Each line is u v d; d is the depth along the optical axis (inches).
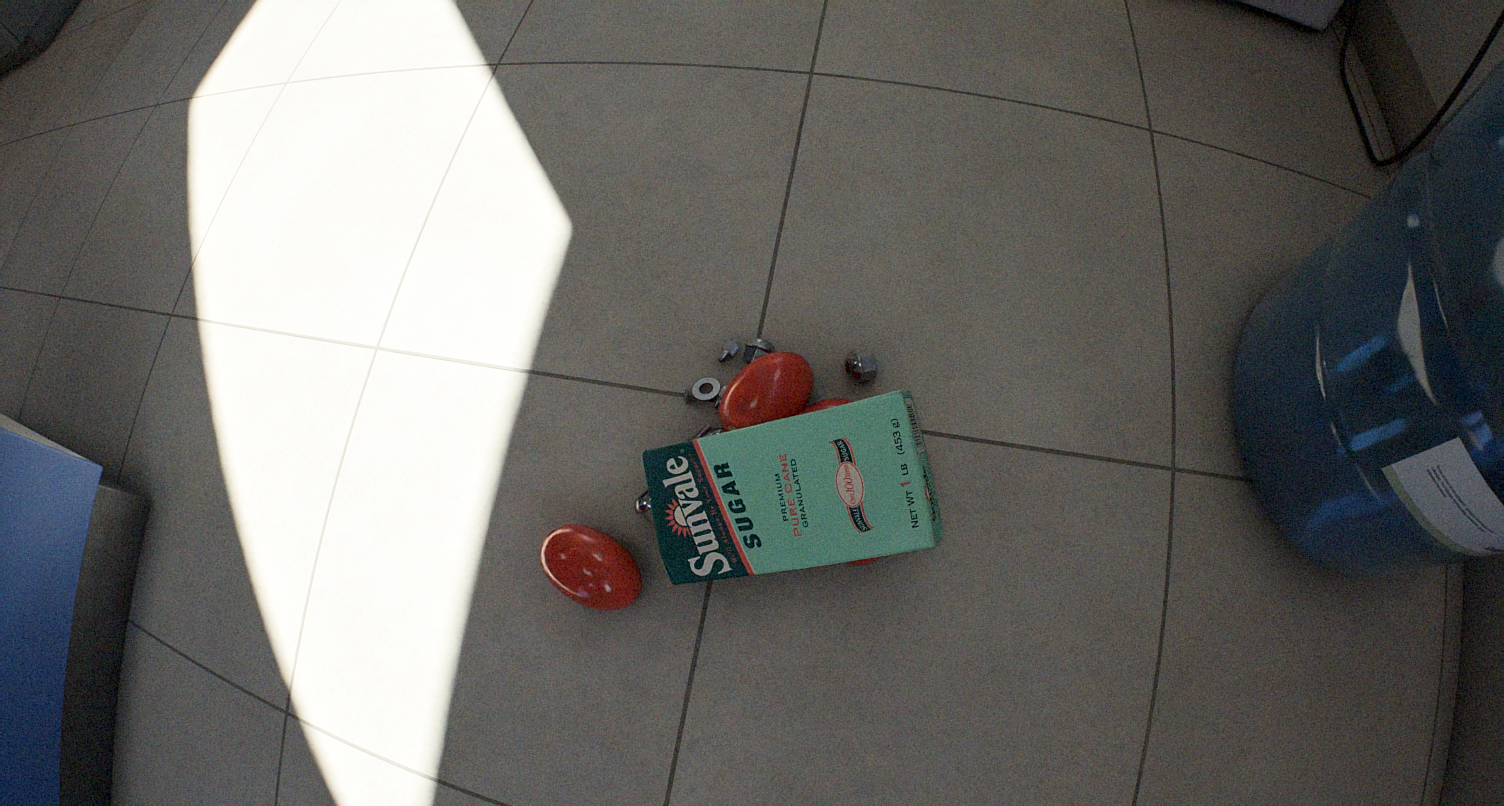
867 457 15.16
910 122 22.93
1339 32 23.68
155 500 21.06
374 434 20.97
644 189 22.91
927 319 20.52
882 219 21.74
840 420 15.50
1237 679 16.13
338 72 27.23
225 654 18.92
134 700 18.48
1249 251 20.32
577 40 25.78
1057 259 20.80
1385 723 14.68
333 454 20.89
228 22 31.01
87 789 15.93
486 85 25.48
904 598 18.05
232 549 20.13
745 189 22.54
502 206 23.31
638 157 23.39
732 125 23.48
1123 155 21.89
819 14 25.06
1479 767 11.87
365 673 18.48
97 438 22.36
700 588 18.62
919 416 19.61
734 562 16.57
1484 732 12.26
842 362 20.33
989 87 23.23
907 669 17.43
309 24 29.14
